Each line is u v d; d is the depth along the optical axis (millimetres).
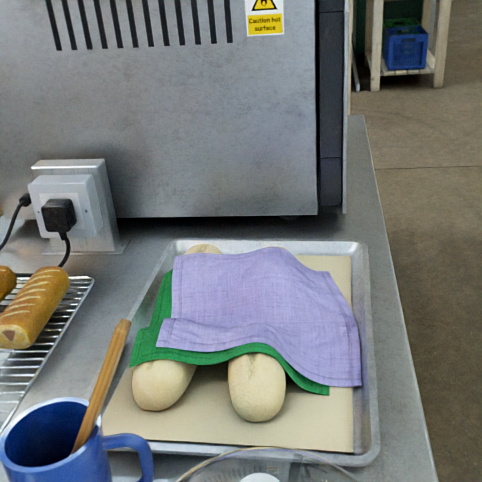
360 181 1083
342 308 726
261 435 558
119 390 627
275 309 712
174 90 855
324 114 859
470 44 6314
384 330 692
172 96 859
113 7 811
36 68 863
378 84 4980
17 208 938
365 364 621
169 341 615
